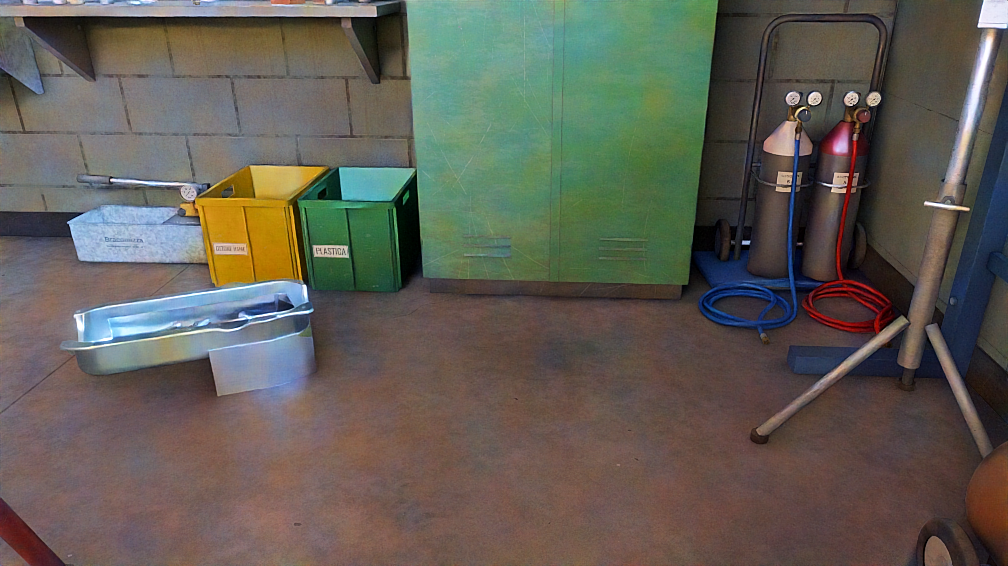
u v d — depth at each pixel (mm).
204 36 2363
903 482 1404
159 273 2377
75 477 1424
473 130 1960
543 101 1915
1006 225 1589
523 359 1848
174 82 2433
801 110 1992
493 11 1832
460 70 1897
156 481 1413
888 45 2223
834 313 2088
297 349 1737
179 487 1396
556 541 1262
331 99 2418
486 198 2037
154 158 2549
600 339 1946
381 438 1540
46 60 2434
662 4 1796
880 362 1749
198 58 2394
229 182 2349
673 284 2102
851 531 1282
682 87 1874
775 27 2087
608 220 2037
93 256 2462
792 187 2092
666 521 1307
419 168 2015
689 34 1820
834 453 1488
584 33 1837
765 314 2084
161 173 2570
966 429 1563
